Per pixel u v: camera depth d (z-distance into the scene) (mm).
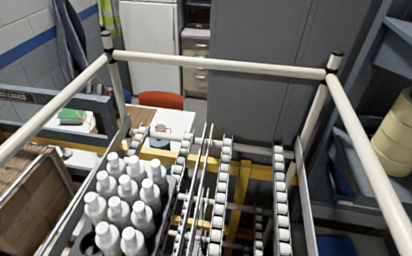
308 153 1094
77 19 1965
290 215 1102
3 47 1511
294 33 795
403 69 502
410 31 487
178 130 1821
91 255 572
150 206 610
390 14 558
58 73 2007
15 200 937
